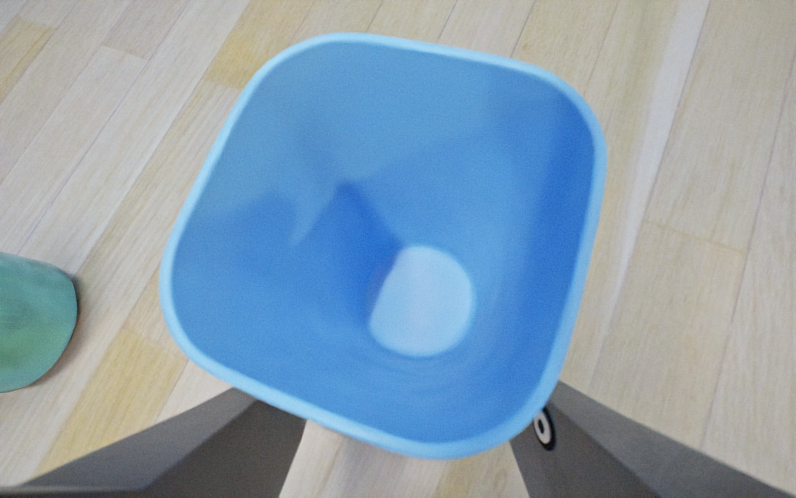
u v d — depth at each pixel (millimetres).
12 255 155
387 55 69
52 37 228
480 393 66
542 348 53
